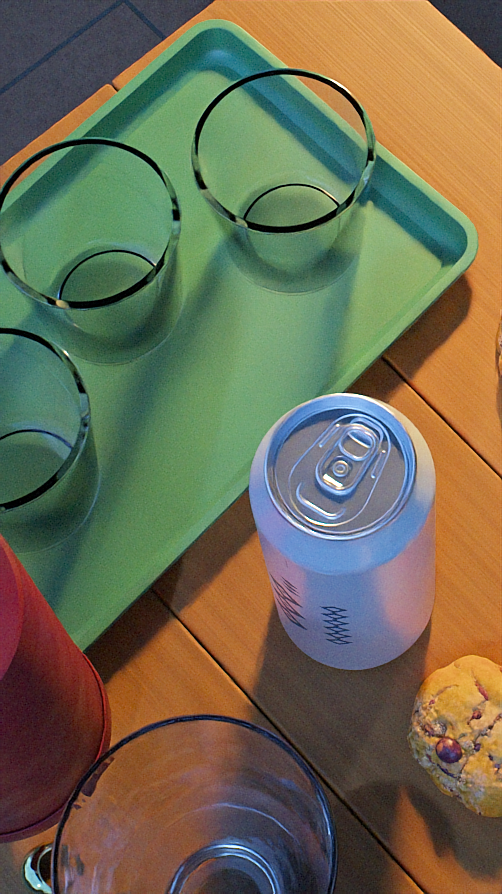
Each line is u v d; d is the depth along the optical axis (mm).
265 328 930
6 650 628
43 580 877
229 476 899
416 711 850
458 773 833
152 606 876
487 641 874
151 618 874
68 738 727
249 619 875
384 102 985
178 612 876
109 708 797
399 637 836
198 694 861
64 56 1696
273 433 732
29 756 695
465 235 937
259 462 740
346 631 802
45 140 971
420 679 866
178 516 891
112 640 870
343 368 922
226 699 860
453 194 965
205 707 859
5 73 1687
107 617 854
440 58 997
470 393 922
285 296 937
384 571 741
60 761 731
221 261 944
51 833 835
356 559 727
